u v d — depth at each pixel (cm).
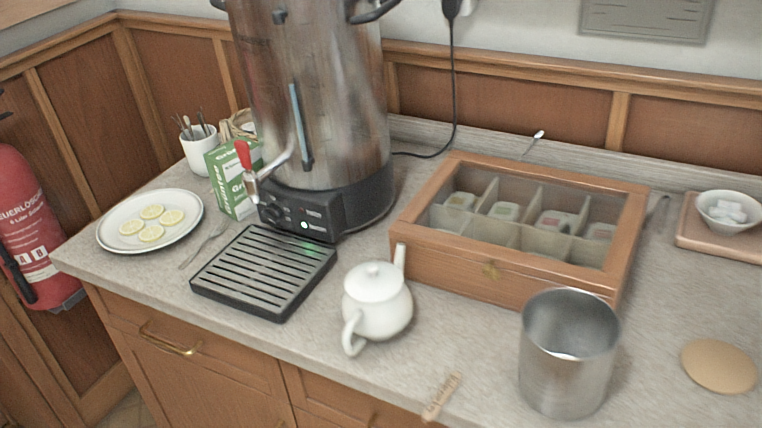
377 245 110.5
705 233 104.2
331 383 98.7
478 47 122.2
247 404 119.9
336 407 102.7
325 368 90.5
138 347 128.7
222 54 154.9
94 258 114.6
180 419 144.0
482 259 91.4
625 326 90.3
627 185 101.7
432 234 95.7
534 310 80.6
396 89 136.1
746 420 76.4
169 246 115.6
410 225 98.0
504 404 81.3
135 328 123.4
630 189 100.7
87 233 121.3
